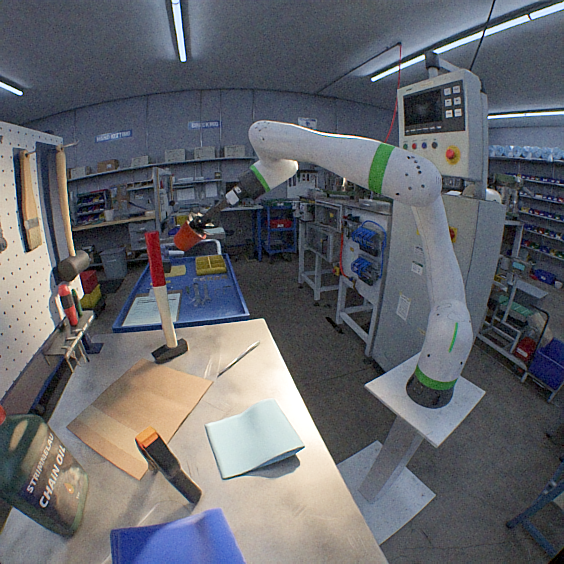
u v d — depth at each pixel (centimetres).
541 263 337.9
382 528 69.9
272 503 27.8
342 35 193.8
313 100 413.7
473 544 50.9
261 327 76.1
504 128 358.5
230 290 116.3
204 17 158.1
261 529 23.7
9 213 28.3
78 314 49.6
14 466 13.9
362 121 449.2
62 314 45.5
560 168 263.3
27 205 32.0
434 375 55.1
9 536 12.9
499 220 92.7
